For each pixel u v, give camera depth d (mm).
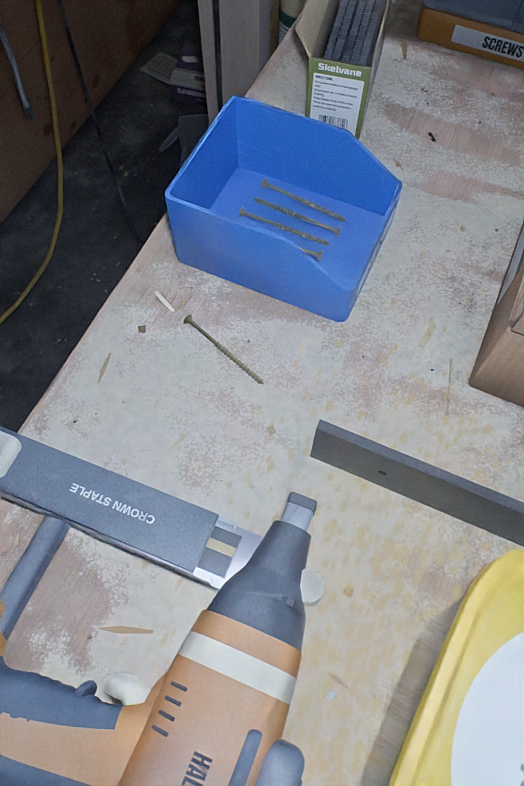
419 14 1009
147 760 276
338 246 469
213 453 400
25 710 295
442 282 461
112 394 418
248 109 450
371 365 429
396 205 459
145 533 344
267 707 286
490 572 249
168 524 346
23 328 1322
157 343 436
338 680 341
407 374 426
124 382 422
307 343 436
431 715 227
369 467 372
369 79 465
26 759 285
